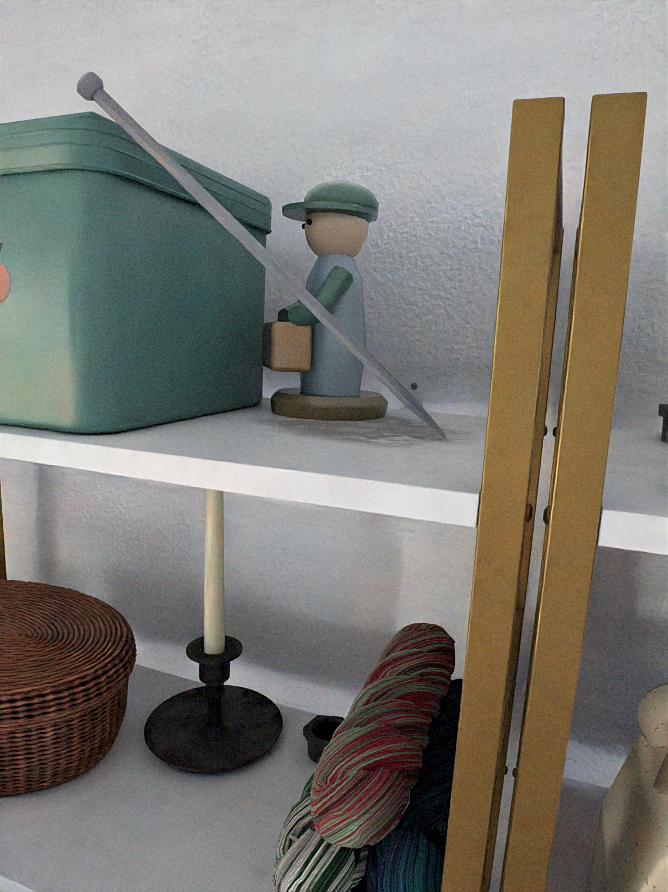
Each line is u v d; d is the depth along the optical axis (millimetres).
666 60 502
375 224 611
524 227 242
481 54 552
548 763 273
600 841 381
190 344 433
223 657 581
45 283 351
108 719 546
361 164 607
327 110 610
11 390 373
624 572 579
